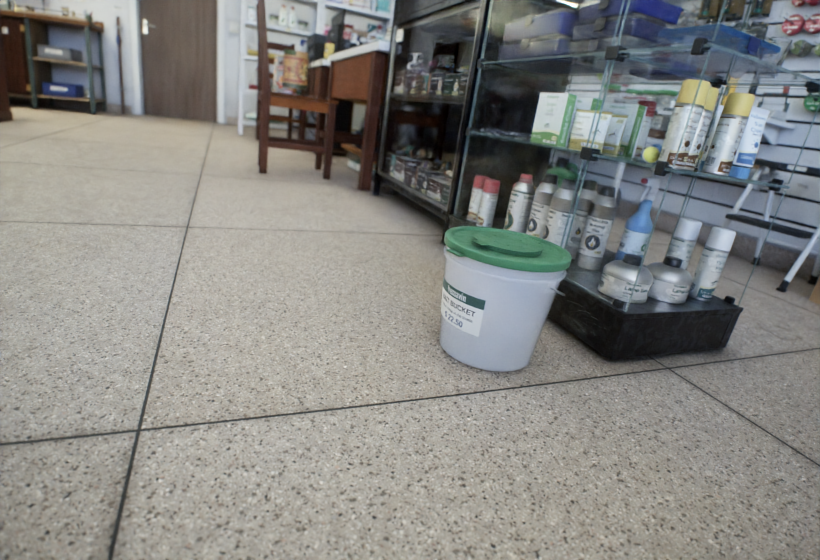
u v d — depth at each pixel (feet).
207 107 18.764
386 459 1.966
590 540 1.704
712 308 3.334
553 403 2.561
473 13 5.494
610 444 2.277
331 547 1.531
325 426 2.112
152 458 1.776
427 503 1.769
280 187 7.429
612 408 2.594
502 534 1.678
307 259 4.277
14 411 1.893
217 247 4.240
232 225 4.990
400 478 1.874
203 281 3.463
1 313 2.608
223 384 2.297
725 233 3.301
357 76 8.471
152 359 2.408
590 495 1.926
